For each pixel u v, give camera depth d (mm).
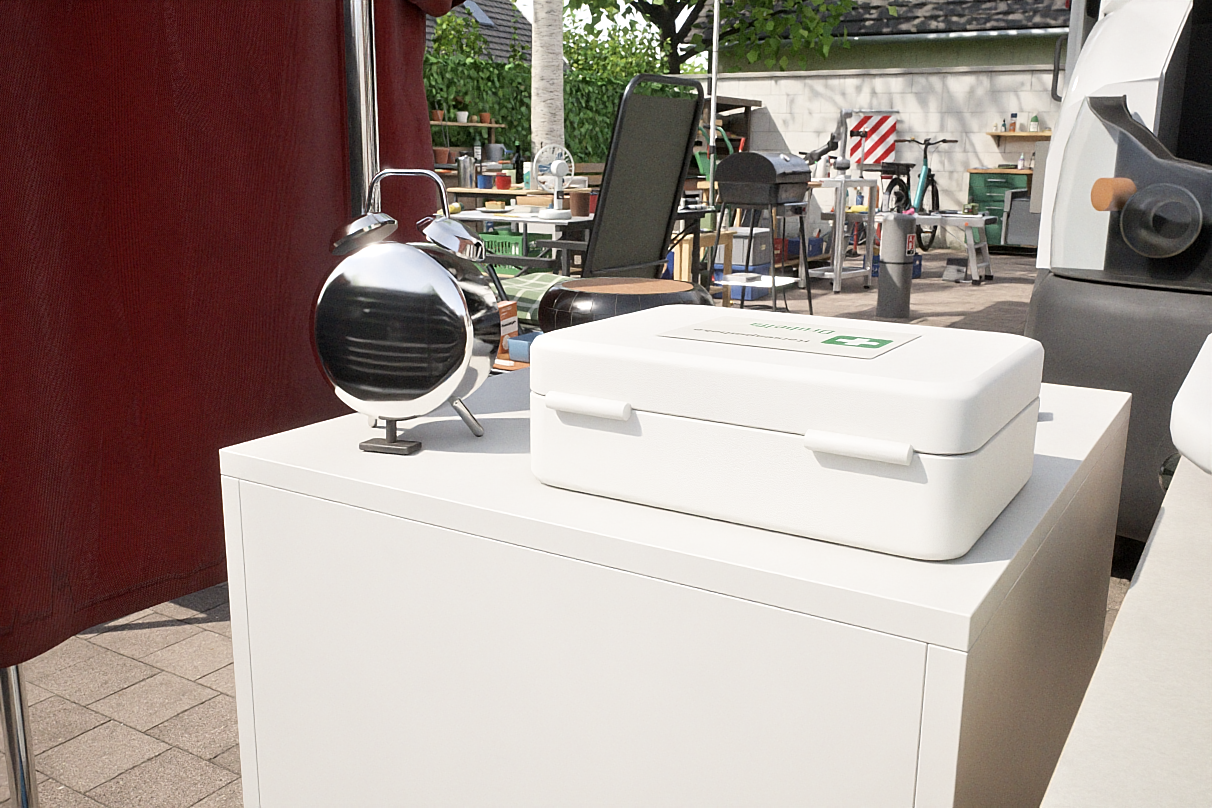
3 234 635
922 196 10937
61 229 678
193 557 788
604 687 497
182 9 714
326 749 607
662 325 576
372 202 613
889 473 450
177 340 748
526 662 518
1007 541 479
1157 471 1855
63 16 662
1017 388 498
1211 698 384
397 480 555
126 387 729
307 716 611
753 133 12548
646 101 3132
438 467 579
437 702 555
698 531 486
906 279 6618
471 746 548
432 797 569
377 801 593
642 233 3372
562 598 500
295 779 627
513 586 514
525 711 524
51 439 683
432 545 537
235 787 1694
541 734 522
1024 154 11078
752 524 489
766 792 462
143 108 702
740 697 460
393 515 548
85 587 723
